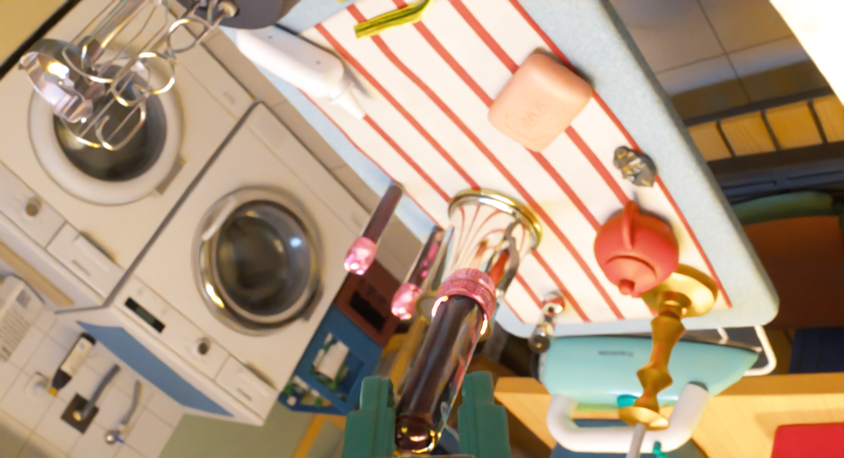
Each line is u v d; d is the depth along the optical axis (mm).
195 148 2143
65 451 2267
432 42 630
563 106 589
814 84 1479
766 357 2331
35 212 1748
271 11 572
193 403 2294
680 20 1505
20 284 2020
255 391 2148
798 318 1457
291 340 2273
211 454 2673
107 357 2435
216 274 2070
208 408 2252
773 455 912
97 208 1898
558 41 576
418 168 780
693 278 719
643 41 1587
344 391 2756
